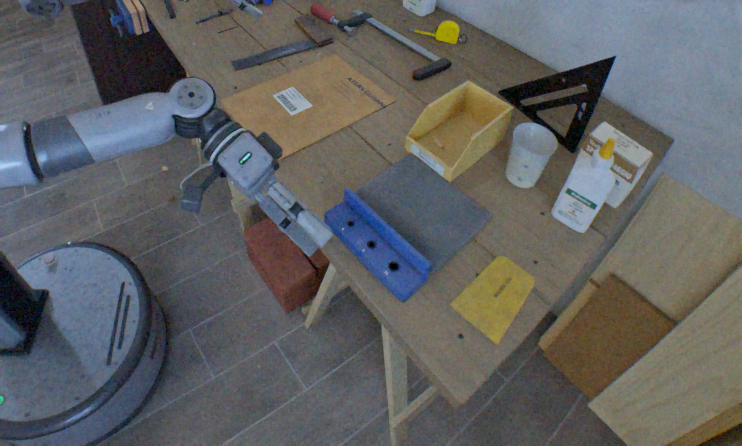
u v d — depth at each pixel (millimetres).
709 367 727
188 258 1416
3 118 2005
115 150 506
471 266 561
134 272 1100
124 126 505
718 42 657
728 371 701
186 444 932
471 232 601
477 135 675
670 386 791
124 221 1535
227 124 543
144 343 944
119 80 1752
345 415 1001
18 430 754
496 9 1085
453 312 507
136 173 1738
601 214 614
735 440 731
